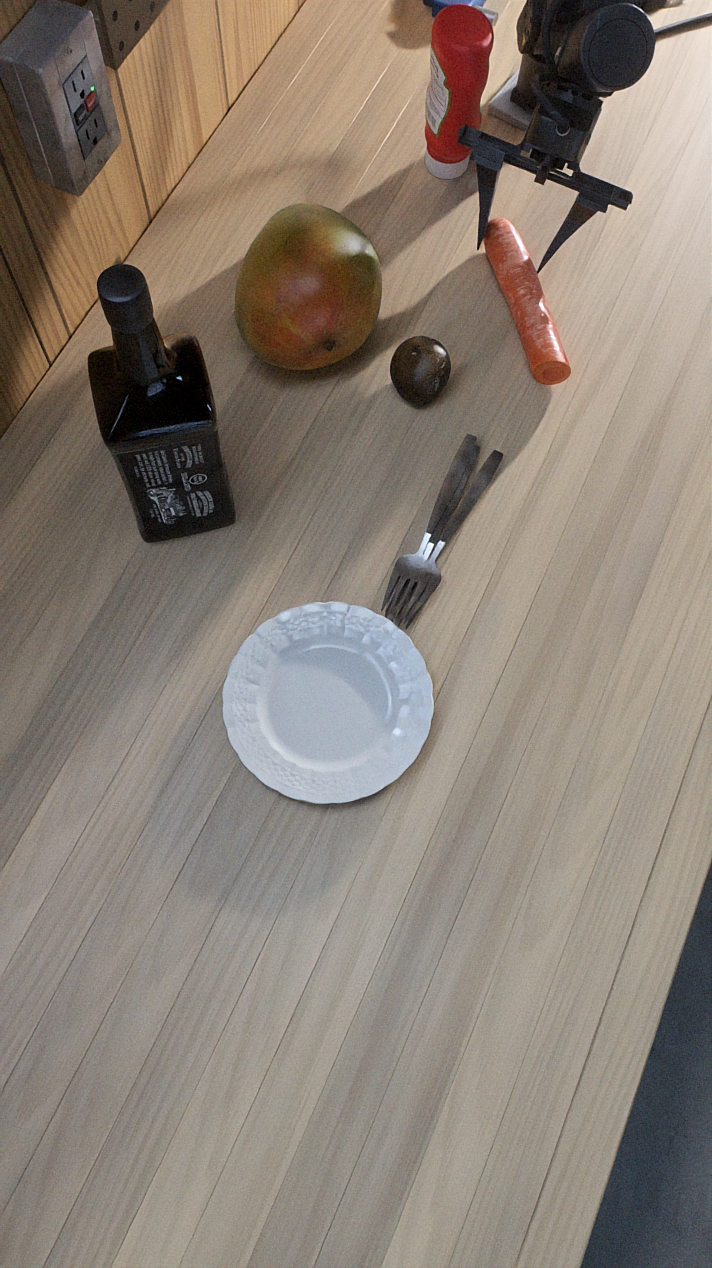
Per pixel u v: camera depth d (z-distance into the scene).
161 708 0.809
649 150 1.042
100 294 0.627
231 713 0.793
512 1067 0.717
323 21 1.101
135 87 0.874
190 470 0.772
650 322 0.961
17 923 0.745
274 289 0.836
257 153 1.028
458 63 0.886
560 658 0.833
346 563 0.860
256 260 0.851
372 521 0.875
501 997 0.734
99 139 0.781
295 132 1.040
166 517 0.826
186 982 0.733
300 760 0.789
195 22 0.922
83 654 0.824
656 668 0.831
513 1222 0.681
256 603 0.844
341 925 0.750
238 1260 0.669
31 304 0.861
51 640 0.828
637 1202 1.482
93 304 0.956
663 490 0.894
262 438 0.904
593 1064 0.719
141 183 0.948
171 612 0.840
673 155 1.041
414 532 0.872
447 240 0.992
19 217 0.796
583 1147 0.699
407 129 1.045
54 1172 0.686
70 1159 0.689
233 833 0.773
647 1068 1.550
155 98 0.911
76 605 0.840
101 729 0.801
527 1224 0.681
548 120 0.819
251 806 0.781
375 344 0.944
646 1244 1.462
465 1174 0.691
